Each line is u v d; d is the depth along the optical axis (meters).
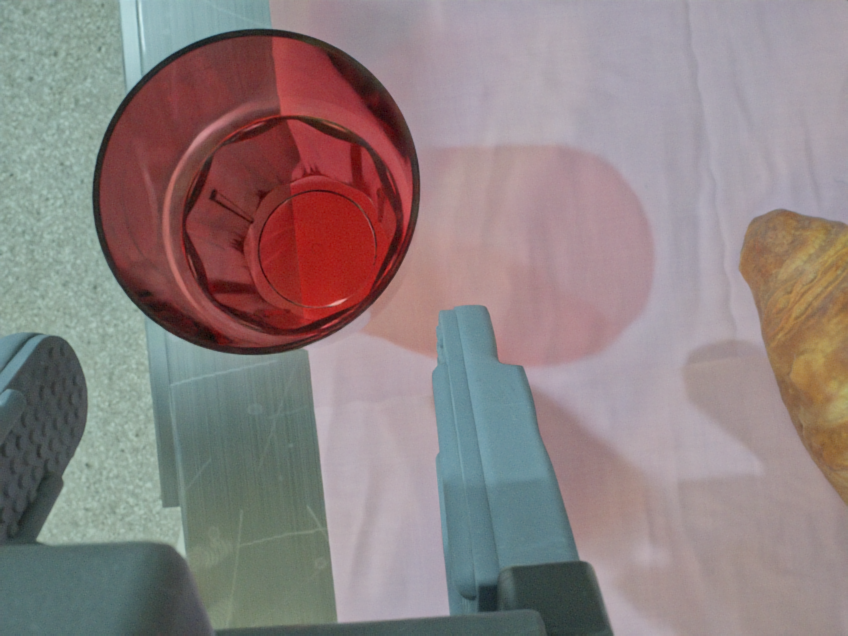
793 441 0.251
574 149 0.259
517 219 0.258
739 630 0.248
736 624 0.248
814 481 0.251
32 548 0.053
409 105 0.262
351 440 0.255
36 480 0.132
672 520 0.251
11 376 0.127
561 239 0.258
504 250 0.258
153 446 1.174
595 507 0.252
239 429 0.258
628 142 0.259
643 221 0.257
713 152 0.258
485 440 0.106
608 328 0.255
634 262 0.256
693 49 0.260
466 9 0.263
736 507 0.251
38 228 1.200
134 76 0.312
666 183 0.258
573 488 0.253
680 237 0.256
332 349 0.257
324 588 0.254
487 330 0.133
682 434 0.253
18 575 0.051
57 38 1.218
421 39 0.263
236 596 0.254
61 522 1.171
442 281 0.258
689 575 0.250
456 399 0.116
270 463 0.257
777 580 0.249
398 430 0.255
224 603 0.254
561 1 0.262
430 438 0.255
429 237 0.259
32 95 1.213
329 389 0.256
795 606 0.248
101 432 1.178
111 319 1.188
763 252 0.239
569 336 0.256
